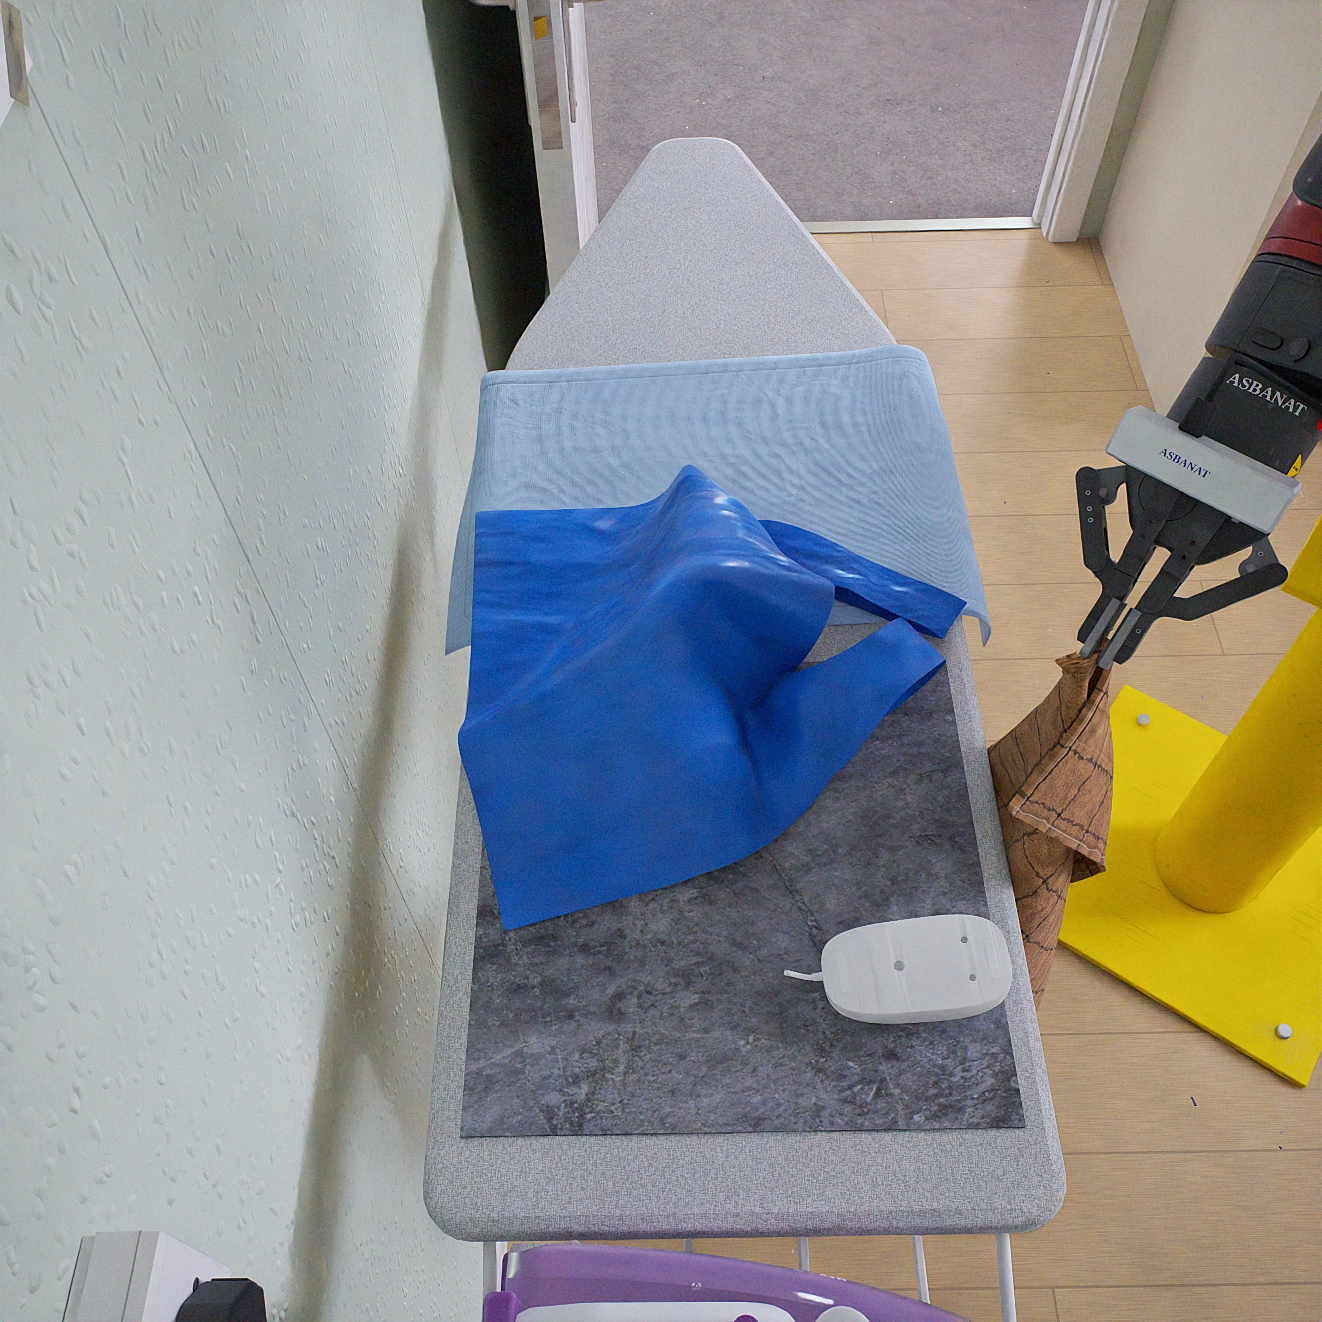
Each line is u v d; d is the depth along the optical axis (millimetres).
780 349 1130
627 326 1151
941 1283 1485
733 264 1199
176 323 585
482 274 1582
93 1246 471
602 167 2755
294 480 765
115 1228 503
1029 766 811
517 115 2008
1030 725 799
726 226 1232
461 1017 786
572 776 860
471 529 1014
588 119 2216
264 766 698
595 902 823
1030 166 2729
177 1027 569
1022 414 2301
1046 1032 1653
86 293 494
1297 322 632
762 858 842
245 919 662
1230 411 653
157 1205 544
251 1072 667
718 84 2932
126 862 520
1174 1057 1631
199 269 615
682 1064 765
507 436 1069
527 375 1112
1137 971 1684
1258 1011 1650
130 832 524
